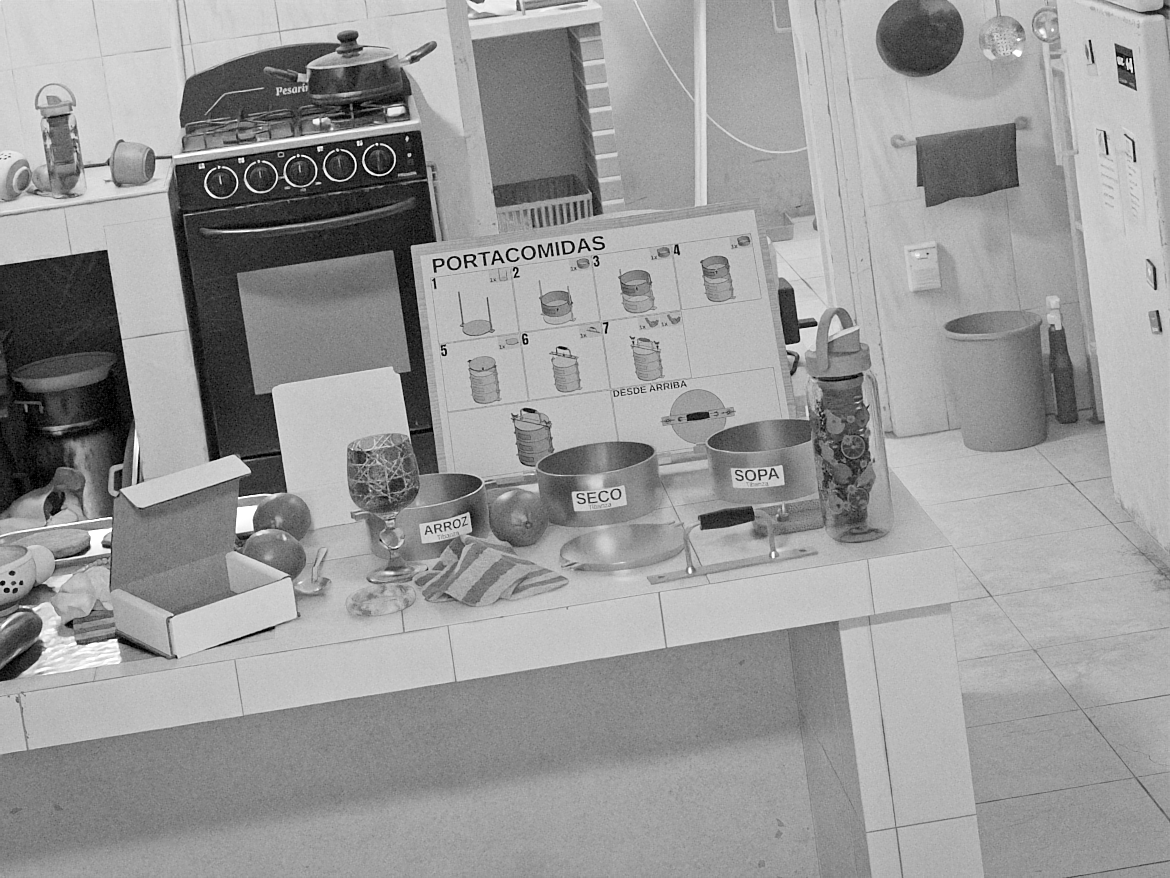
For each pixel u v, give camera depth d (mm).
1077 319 6910
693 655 3486
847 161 6876
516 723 3474
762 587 2986
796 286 8719
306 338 6246
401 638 2957
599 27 9200
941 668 3056
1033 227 6875
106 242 6141
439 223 6657
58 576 3325
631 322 3478
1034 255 6882
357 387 3409
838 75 6852
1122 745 4828
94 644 3051
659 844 3508
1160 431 5383
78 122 6637
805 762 3505
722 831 3513
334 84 6408
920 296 6867
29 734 2931
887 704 3055
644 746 3492
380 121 6361
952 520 6190
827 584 2993
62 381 6674
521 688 3470
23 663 3020
